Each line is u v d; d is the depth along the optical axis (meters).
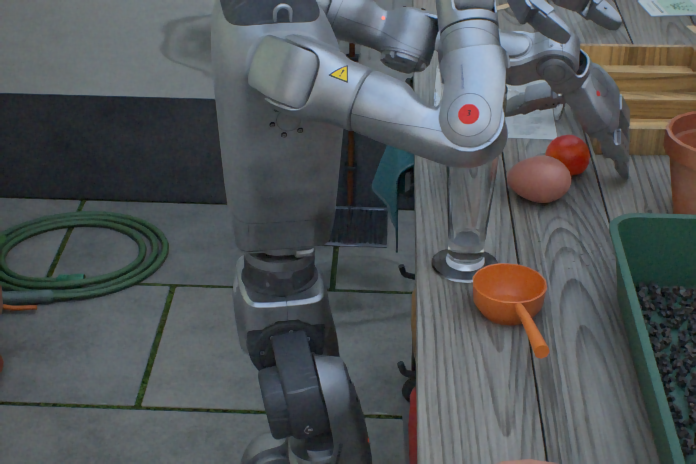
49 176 3.299
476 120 1.208
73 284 2.911
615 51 1.928
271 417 1.490
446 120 1.219
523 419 1.200
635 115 1.770
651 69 1.926
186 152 3.246
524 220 1.533
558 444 1.169
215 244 3.132
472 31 1.235
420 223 1.523
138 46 3.104
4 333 2.789
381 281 2.992
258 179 1.394
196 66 3.125
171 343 2.763
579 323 1.341
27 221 3.187
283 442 1.843
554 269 1.435
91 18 3.072
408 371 1.357
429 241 1.487
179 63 3.122
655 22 2.124
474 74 1.219
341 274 3.017
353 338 2.787
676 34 2.077
